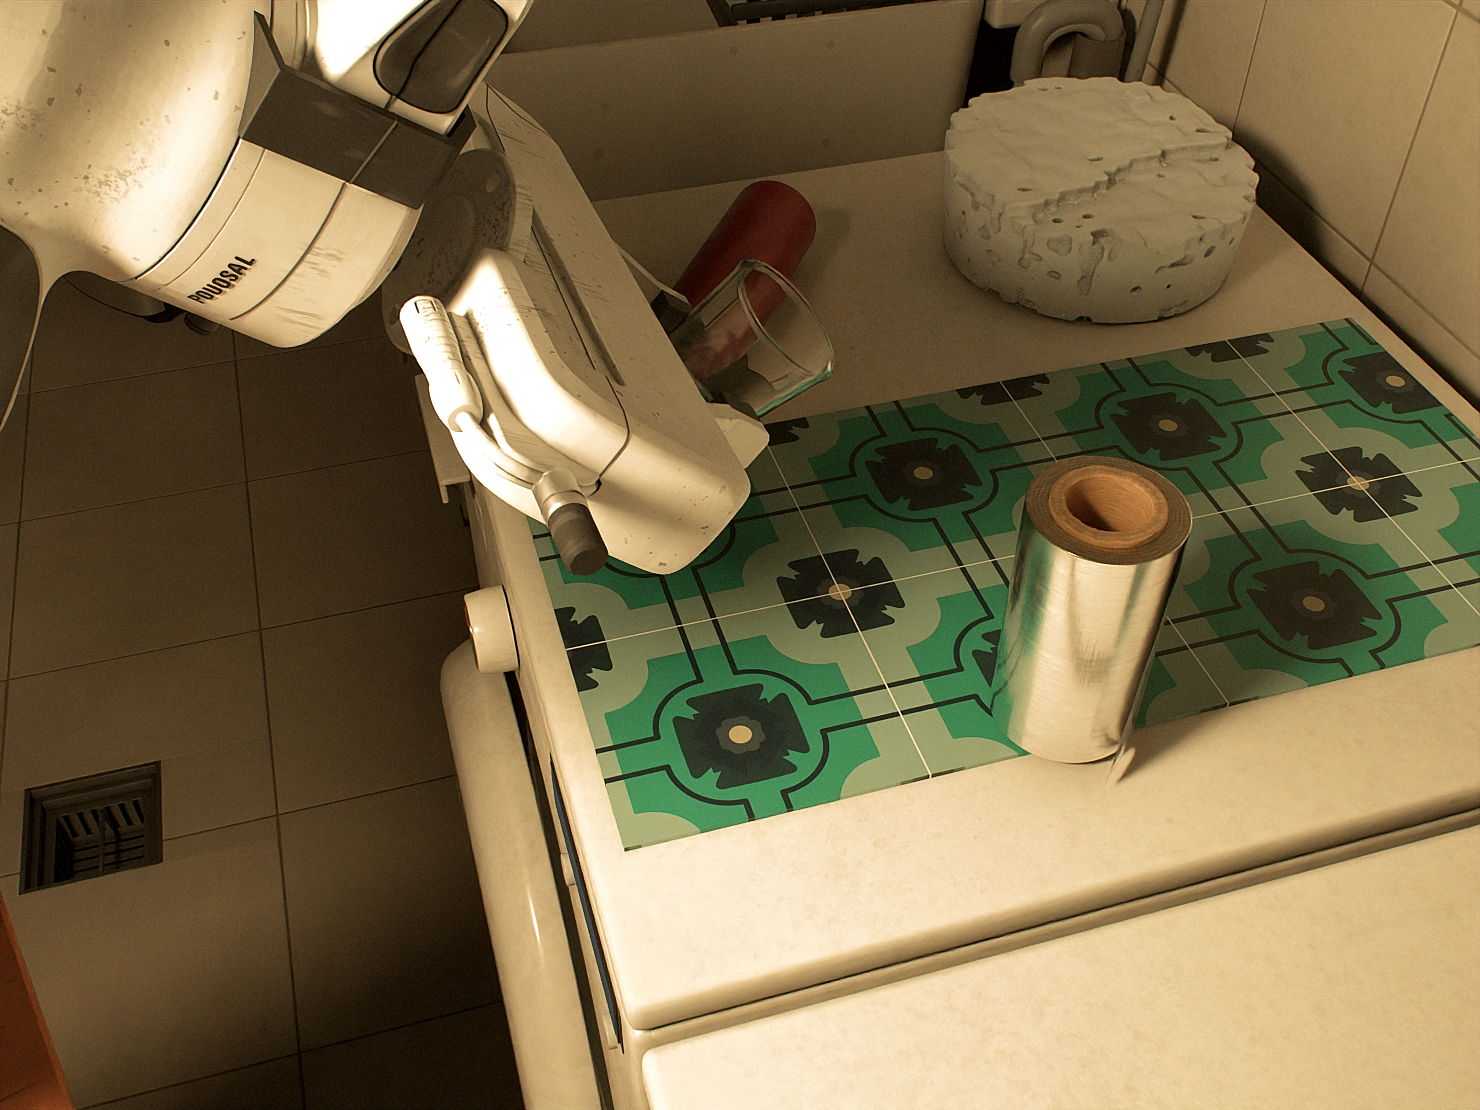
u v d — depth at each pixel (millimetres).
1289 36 1028
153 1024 1497
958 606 728
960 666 699
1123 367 871
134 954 1555
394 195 363
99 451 2155
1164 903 640
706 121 1189
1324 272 950
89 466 2131
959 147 921
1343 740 670
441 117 361
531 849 864
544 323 384
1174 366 872
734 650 706
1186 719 679
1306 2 1003
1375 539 764
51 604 1928
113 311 2414
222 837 1663
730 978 583
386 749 1755
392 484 2103
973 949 620
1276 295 931
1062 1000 576
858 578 742
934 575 743
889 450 815
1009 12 1197
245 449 2159
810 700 683
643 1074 560
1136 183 912
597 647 707
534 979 843
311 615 1915
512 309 381
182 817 1683
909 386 861
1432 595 734
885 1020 569
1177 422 834
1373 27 945
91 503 2072
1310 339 892
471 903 1602
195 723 1783
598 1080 1164
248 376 2287
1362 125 974
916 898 609
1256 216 1000
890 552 756
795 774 652
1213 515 777
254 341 2354
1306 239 1054
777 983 591
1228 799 646
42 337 2360
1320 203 1031
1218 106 1125
